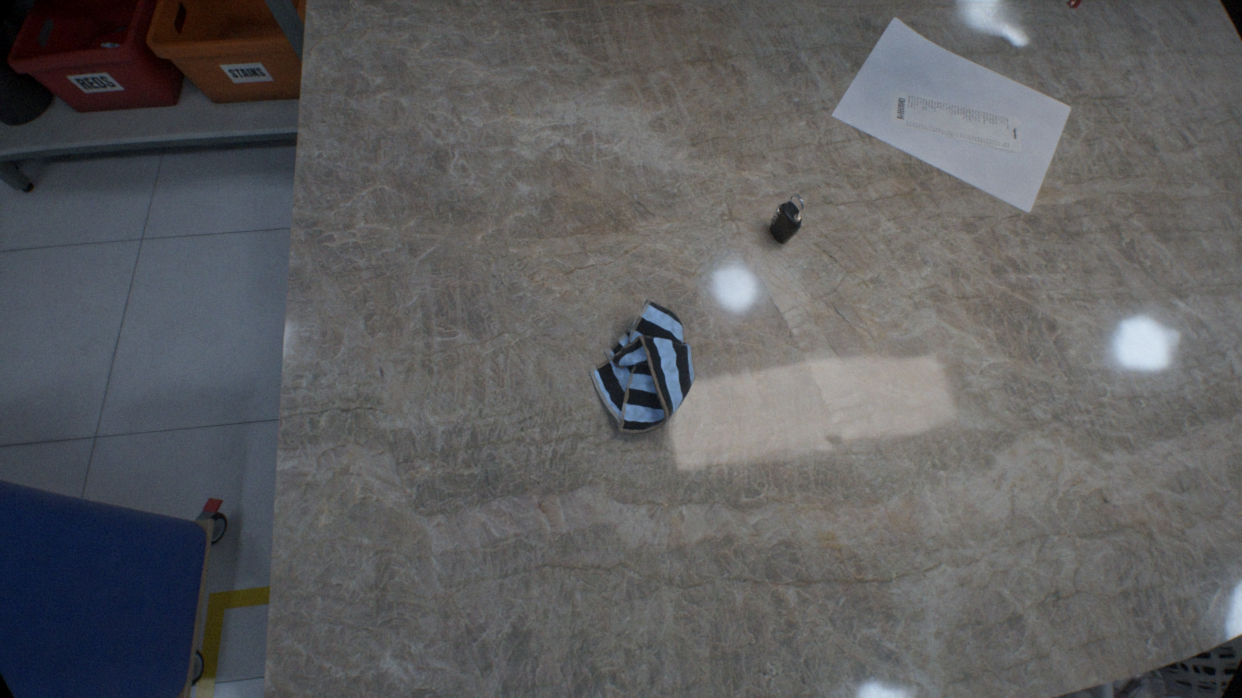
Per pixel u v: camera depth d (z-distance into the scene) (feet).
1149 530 1.743
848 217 2.142
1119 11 2.682
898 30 2.516
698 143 2.246
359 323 1.891
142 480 4.450
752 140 2.264
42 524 2.622
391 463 1.721
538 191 2.124
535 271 1.994
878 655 1.579
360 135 2.190
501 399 1.813
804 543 1.685
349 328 1.883
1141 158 2.325
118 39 5.027
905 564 1.674
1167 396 1.919
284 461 1.709
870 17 2.575
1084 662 1.593
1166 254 2.145
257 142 5.749
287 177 5.602
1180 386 1.936
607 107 2.297
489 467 1.730
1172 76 2.528
